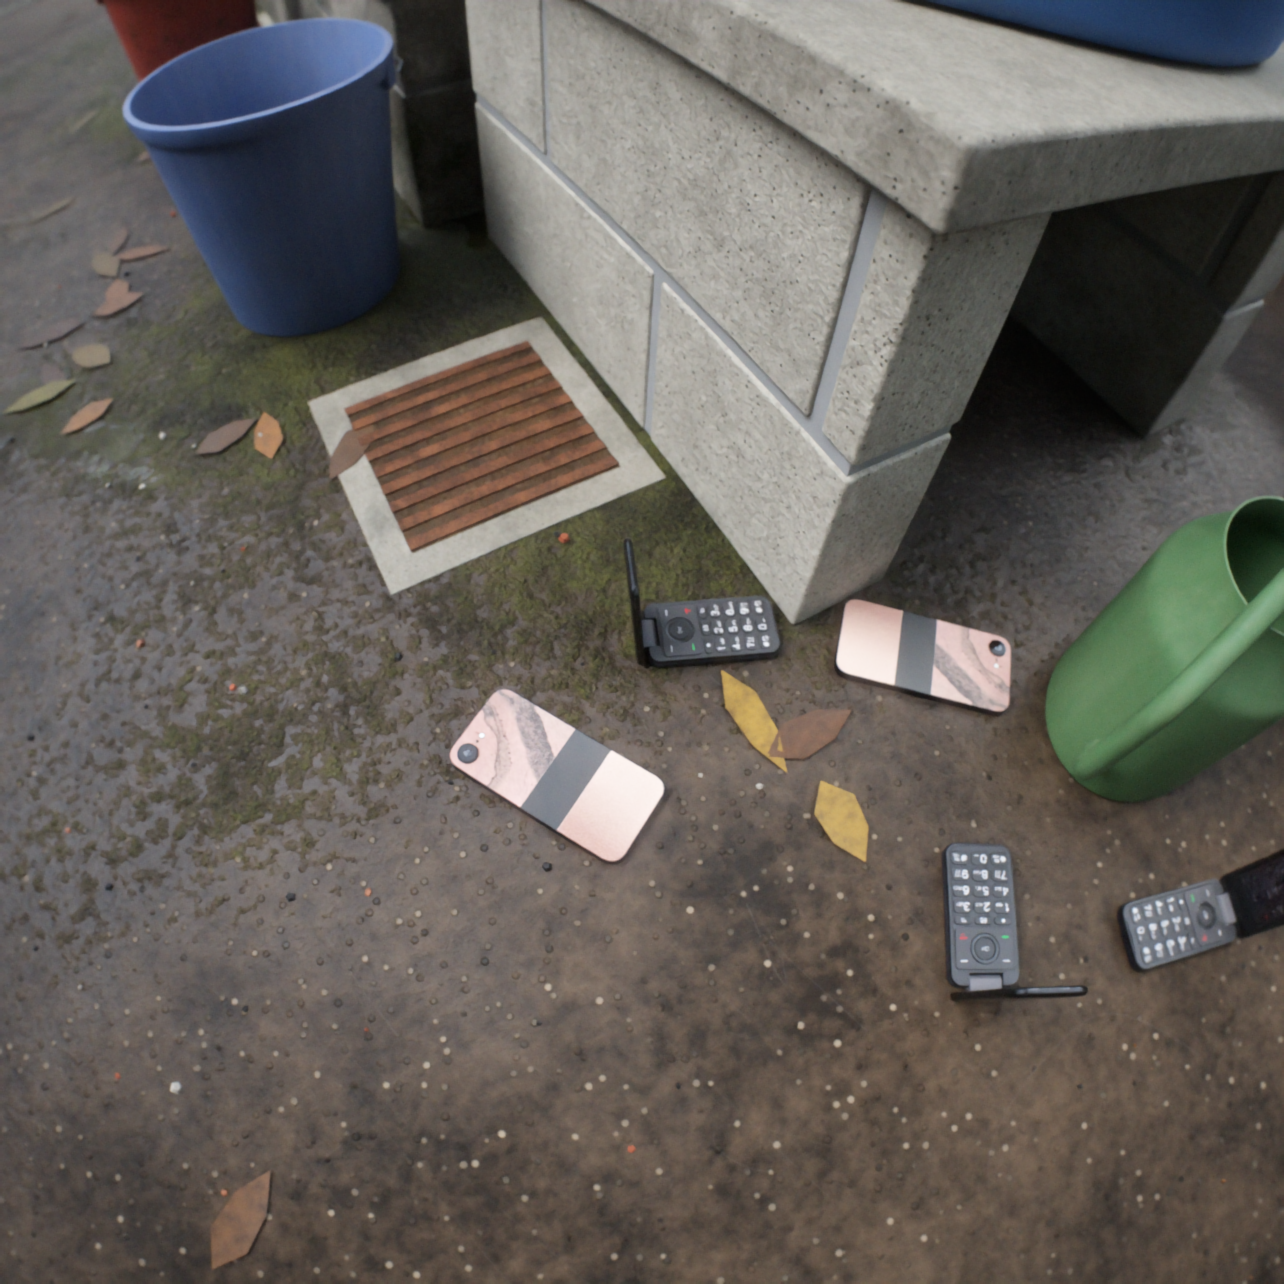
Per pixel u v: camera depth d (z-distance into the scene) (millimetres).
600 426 746
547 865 536
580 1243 413
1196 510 735
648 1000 495
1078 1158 436
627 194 570
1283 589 363
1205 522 481
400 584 650
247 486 701
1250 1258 387
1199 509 736
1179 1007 487
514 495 697
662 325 620
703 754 586
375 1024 478
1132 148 319
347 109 624
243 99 742
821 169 380
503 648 624
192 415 749
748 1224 422
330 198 683
